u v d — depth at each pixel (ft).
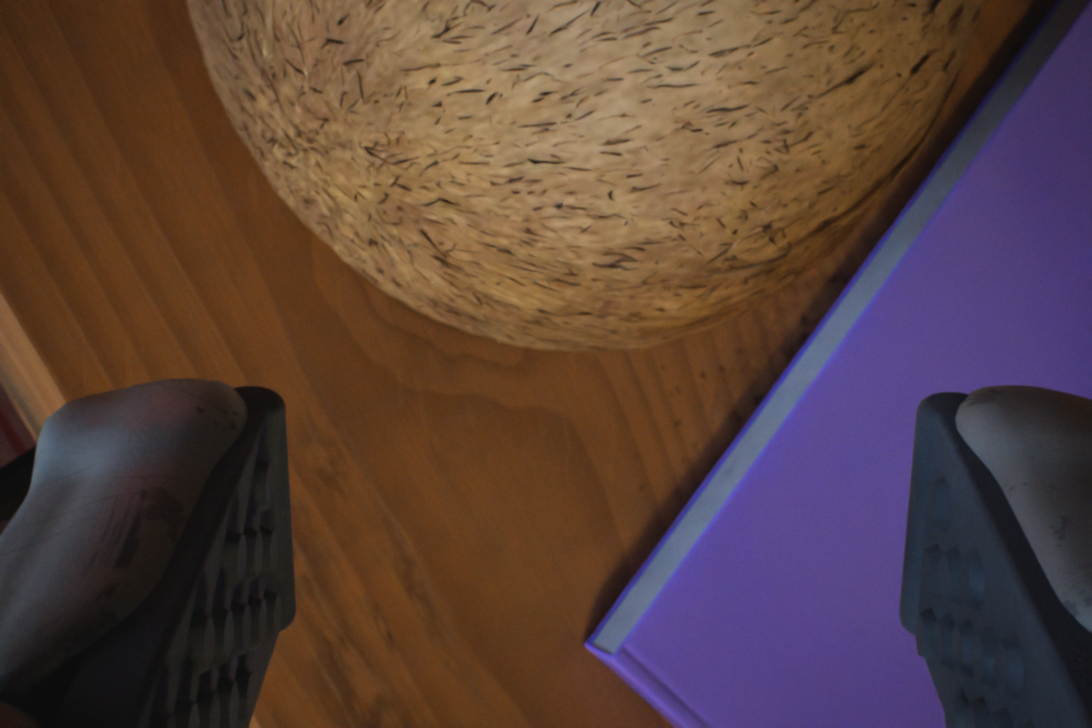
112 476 0.325
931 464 0.363
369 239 0.820
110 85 0.956
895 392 1.226
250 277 1.012
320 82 0.768
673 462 1.183
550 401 1.127
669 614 1.153
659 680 1.159
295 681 1.063
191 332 0.999
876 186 0.837
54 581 0.292
